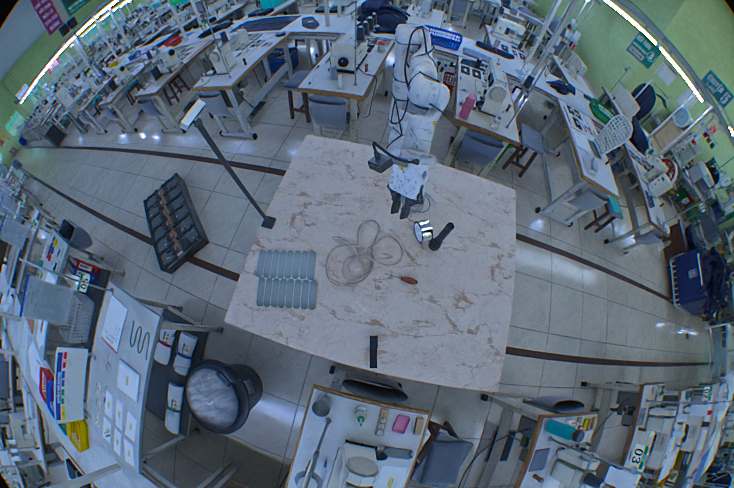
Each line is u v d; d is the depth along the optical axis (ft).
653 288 6.463
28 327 2.099
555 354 5.567
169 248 5.546
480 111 5.182
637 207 7.959
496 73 4.421
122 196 6.547
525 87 4.003
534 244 6.698
